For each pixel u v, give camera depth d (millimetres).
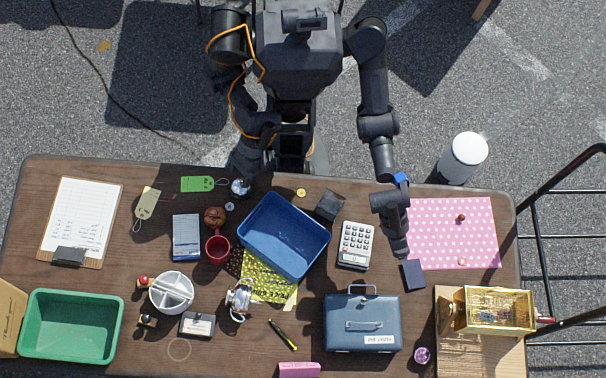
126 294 2067
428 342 2071
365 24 1822
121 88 3181
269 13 1814
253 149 1970
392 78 3304
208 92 3204
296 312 2080
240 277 2112
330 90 3254
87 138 3068
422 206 2248
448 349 2050
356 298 2020
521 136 3224
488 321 1898
